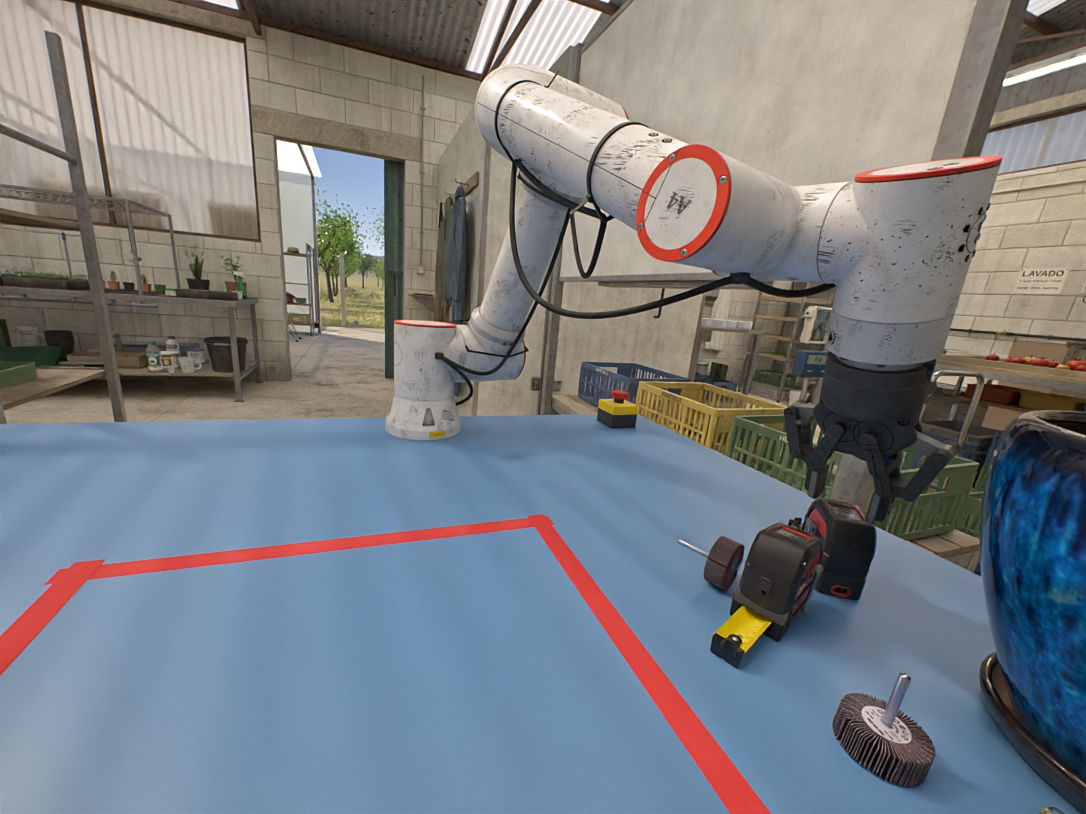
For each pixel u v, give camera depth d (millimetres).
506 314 813
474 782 253
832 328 374
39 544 429
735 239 320
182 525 482
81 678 295
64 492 528
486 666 333
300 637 345
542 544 505
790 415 454
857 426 404
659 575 465
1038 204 3727
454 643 352
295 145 6369
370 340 8144
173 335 3962
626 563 482
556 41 3861
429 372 801
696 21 1080
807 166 820
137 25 3406
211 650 326
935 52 633
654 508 621
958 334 4253
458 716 292
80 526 464
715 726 300
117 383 1484
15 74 3254
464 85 4184
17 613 344
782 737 296
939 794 267
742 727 301
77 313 3690
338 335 8489
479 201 2859
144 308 3836
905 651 385
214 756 255
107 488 546
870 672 358
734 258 342
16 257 3465
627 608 410
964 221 289
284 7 3526
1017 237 3852
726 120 998
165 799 232
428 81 4075
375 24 3694
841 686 342
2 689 283
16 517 470
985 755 295
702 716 307
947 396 4202
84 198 1323
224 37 3561
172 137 3666
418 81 4049
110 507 505
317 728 276
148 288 3662
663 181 330
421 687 311
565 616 393
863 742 279
